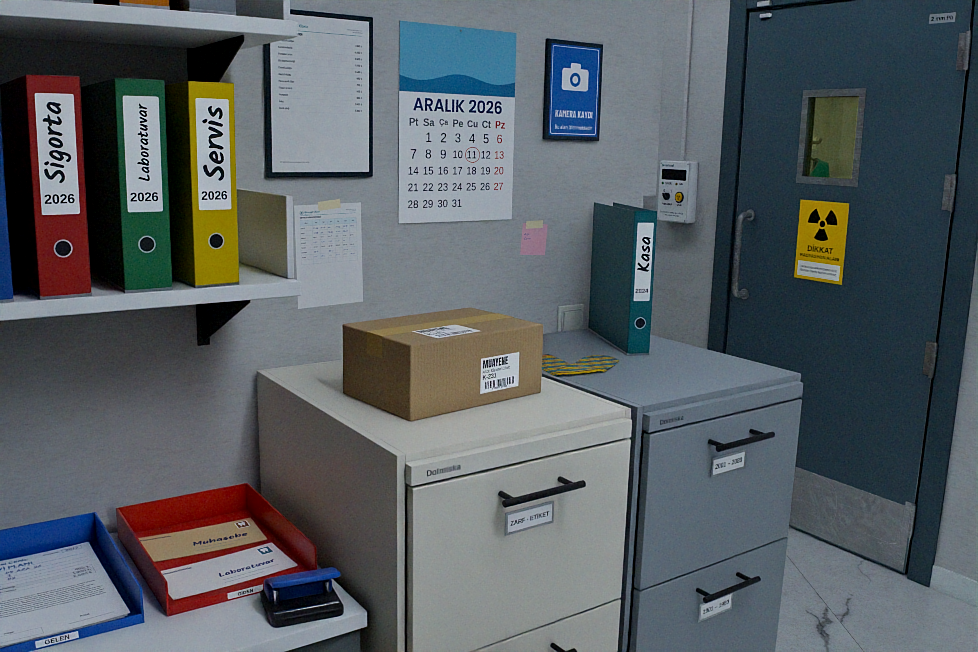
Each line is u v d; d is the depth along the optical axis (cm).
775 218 345.2
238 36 140.9
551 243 216.8
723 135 361.0
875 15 301.8
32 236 127.9
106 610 136.6
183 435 173.1
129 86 128.9
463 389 153.4
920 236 296.7
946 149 286.2
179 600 141.9
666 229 394.7
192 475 175.6
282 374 175.0
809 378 339.2
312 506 160.2
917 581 307.6
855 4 307.6
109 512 167.4
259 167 172.4
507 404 158.2
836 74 316.8
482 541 140.7
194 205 137.4
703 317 381.8
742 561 181.0
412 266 195.9
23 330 153.3
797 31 328.3
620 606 167.0
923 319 298.7
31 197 125.5
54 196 125.8
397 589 135.4
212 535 165.7
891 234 305.5
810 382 339.0
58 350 157.3
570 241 220.1
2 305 124.0
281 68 170.1
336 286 186.2
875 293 312.8
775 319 349.8
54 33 138.2
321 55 174.2
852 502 328.0
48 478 160.0
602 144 220.5
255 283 145.9
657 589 167.2
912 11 290.6
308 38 172.1
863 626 279.1
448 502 135.5
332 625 138.0
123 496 168.4
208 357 173.3
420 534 133.6
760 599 187.3
